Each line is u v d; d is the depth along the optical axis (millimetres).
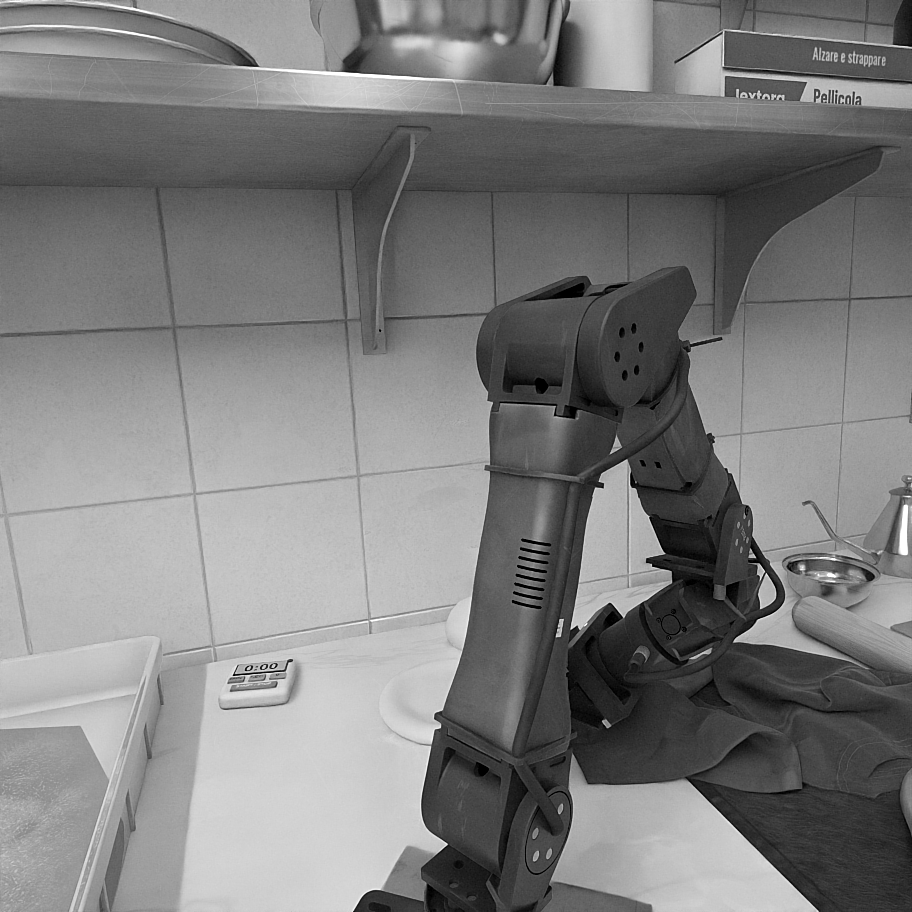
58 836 541
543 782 366
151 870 516
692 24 923
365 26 595
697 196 968
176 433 809
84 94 474
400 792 590
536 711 359
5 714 721
